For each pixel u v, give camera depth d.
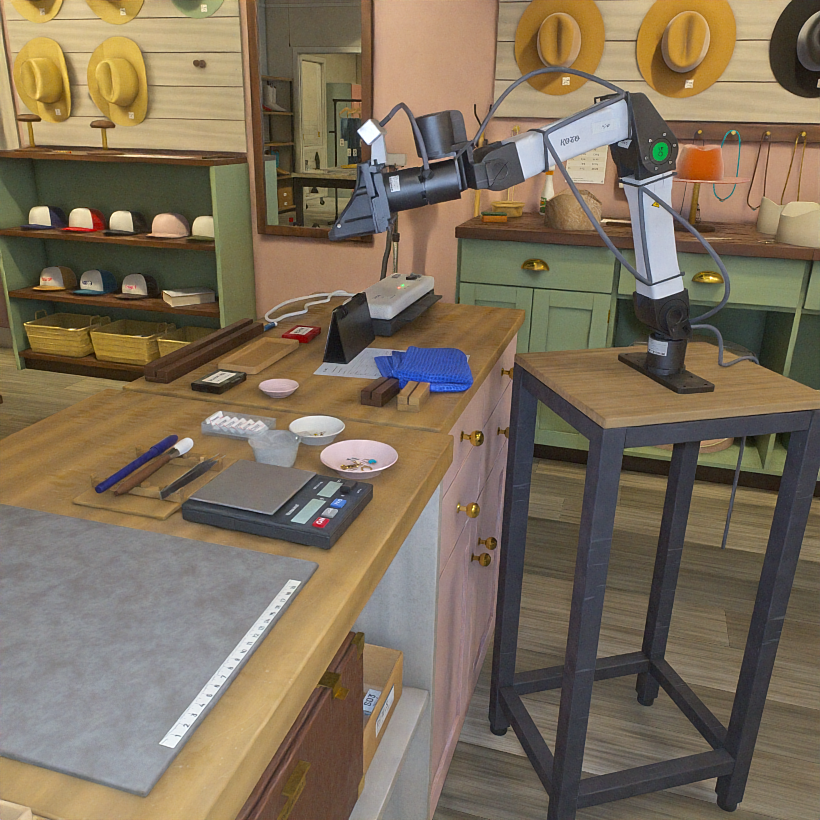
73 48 3.656
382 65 3.286
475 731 1.724
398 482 0.876
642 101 1.100
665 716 1.780
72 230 3.783
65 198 3.958
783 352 2.721
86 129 3.781
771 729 1.749
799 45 2.768
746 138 2.959
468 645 1.571
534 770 1.624
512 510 1.506
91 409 1.070
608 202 3.204
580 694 1.306
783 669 1.942
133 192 3.830
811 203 2.675
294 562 0.704
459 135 1.075
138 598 0.647
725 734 1.547
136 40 3.550
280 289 3.786
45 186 3.970
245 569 0.692
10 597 0.645
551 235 2.713
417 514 0.870
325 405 1.104
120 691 0.543
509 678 1.659
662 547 1.671
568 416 1.239
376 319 1.439
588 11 2.964
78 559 0.701
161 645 0.591
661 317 1.249
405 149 3.377
